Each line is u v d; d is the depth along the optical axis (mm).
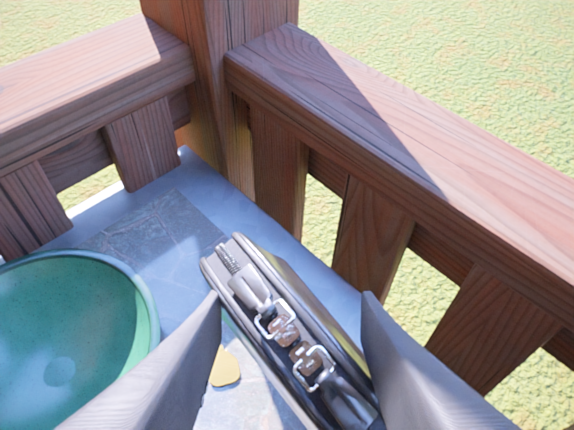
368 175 370
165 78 440
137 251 452
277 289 146
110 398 83
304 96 394
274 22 457
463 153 352
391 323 124
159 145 491
